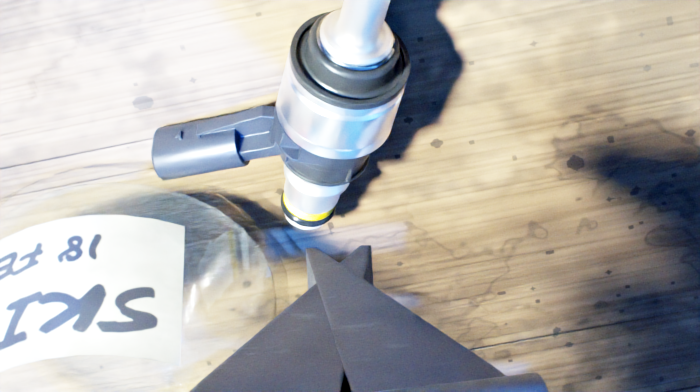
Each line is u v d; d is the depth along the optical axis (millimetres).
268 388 225
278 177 351
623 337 386
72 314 315
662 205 360
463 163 350
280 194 355
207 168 334
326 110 312
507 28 328
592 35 330
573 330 384
